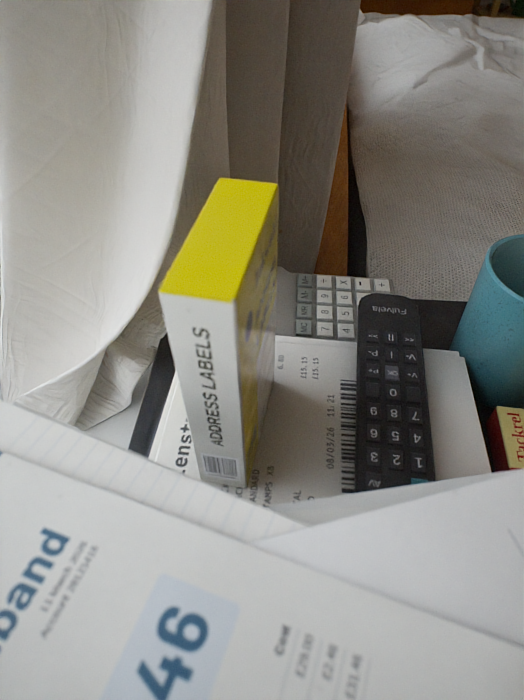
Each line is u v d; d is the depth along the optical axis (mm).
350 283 450
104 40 319
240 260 188
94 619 153
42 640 149
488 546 168
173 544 168
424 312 442
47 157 347
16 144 336
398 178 737
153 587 159
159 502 181
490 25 1463
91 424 430
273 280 258
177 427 318
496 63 1193
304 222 659
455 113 858
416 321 356
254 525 175
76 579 161
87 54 319
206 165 489
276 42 467
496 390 352
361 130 873
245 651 147
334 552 167
